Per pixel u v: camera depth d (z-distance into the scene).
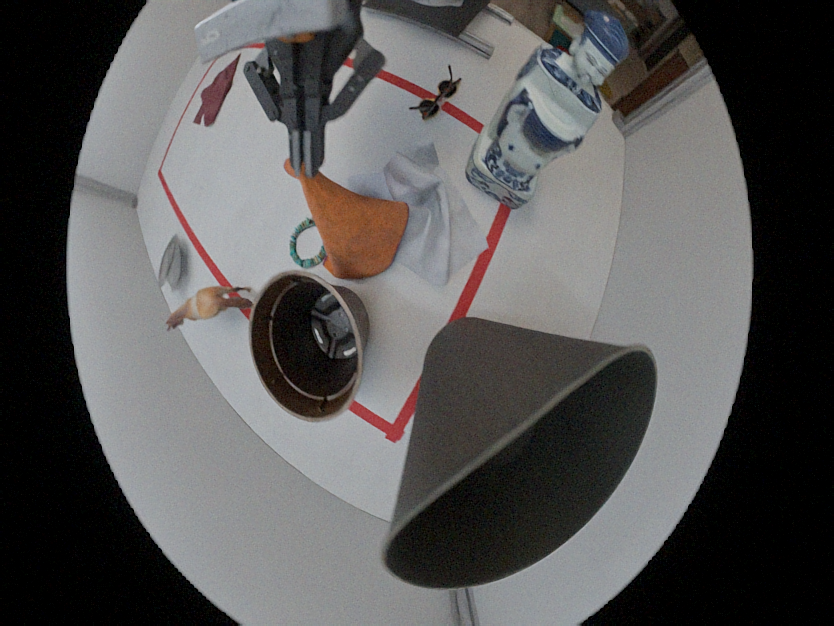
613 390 0.135
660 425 0.104
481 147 0.323
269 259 0.378
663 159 0.219
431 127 0.387
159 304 0.334
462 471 0.078
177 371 0.277
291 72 0.109
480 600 0.134
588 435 0.151
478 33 0.399
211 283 0.375
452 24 0.361
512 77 0.394
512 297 0.378
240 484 0.221
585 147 0.391
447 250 0.333
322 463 0.365
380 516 0.360
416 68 0.392
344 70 0.392
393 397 0.371
